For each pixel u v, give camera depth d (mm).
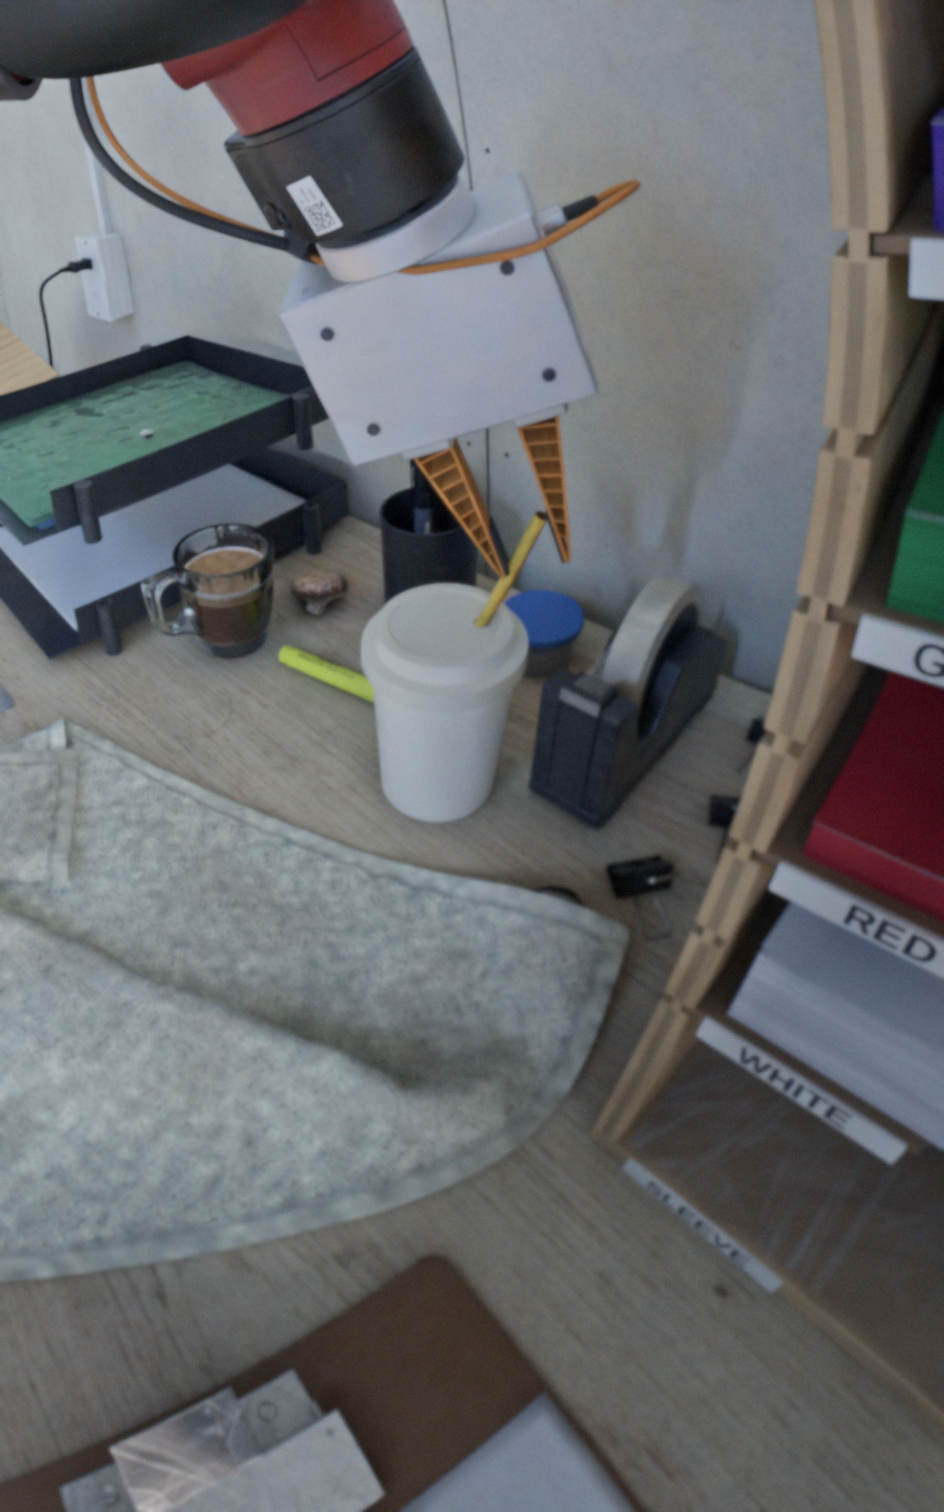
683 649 340
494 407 296
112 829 406
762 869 125
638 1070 143
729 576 389
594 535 493
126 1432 92
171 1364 114
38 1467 84
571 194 478
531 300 275
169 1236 164
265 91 287
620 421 465
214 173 873
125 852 386
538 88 485
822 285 324
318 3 260
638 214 433
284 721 479
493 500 584
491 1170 159
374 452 329
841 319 112
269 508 751
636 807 312
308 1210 164
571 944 234
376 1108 192
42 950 312
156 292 1050
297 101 282
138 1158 202
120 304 1108
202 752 467
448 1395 83
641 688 333
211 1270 149
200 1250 156
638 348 446
